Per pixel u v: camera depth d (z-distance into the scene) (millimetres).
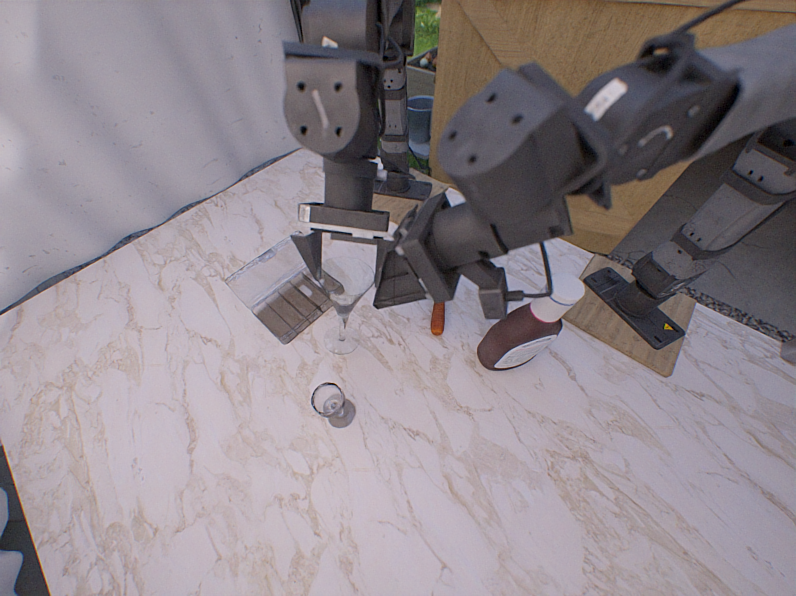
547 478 425
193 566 381
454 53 1093
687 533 384
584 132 154
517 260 661
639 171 200
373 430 469
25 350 569
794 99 178
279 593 364
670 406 475
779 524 385
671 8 828
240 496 423
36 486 437
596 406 479
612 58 955
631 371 510
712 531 384
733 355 520
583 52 968
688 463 429
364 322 582
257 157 893
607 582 360
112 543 396
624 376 505
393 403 492
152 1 555
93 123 581
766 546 373
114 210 695
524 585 361
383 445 456
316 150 220
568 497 411
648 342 520
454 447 451
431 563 376
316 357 543
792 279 1470
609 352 531
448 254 255
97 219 679
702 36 849
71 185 616
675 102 160
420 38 3748
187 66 647
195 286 646
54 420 491
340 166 283
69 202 623
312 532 398
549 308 345
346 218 301
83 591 369
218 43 670
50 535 402
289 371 529
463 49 1074
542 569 369
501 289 276
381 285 308
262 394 507
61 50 507
